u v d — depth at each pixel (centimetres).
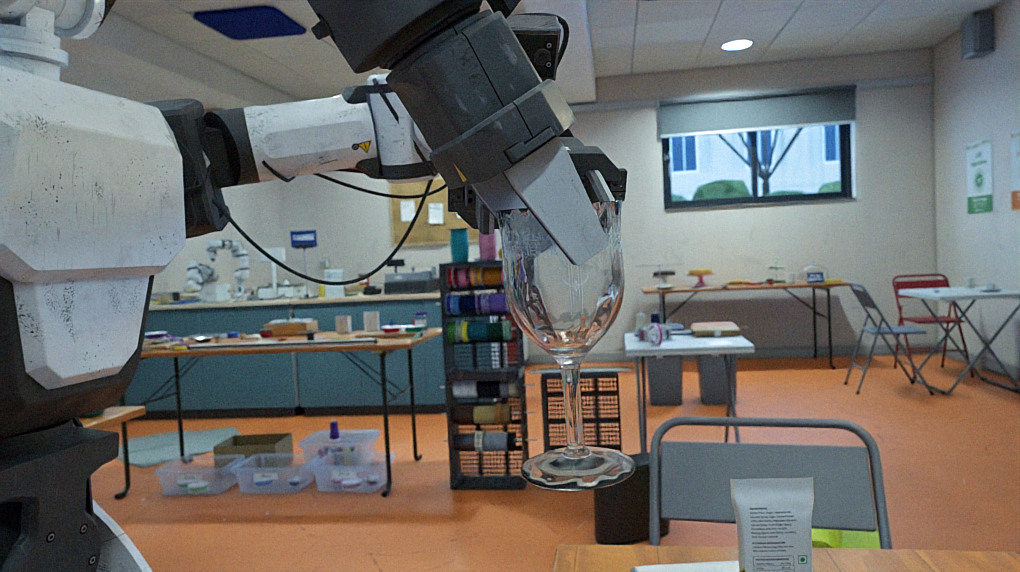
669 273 700.1
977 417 461.4
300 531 322.9
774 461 147.3
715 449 151.3
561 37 507.2
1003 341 587.5
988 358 610.4
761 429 455.8
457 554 289.1
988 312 608.6
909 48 693.9
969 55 594.6
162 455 461.2
